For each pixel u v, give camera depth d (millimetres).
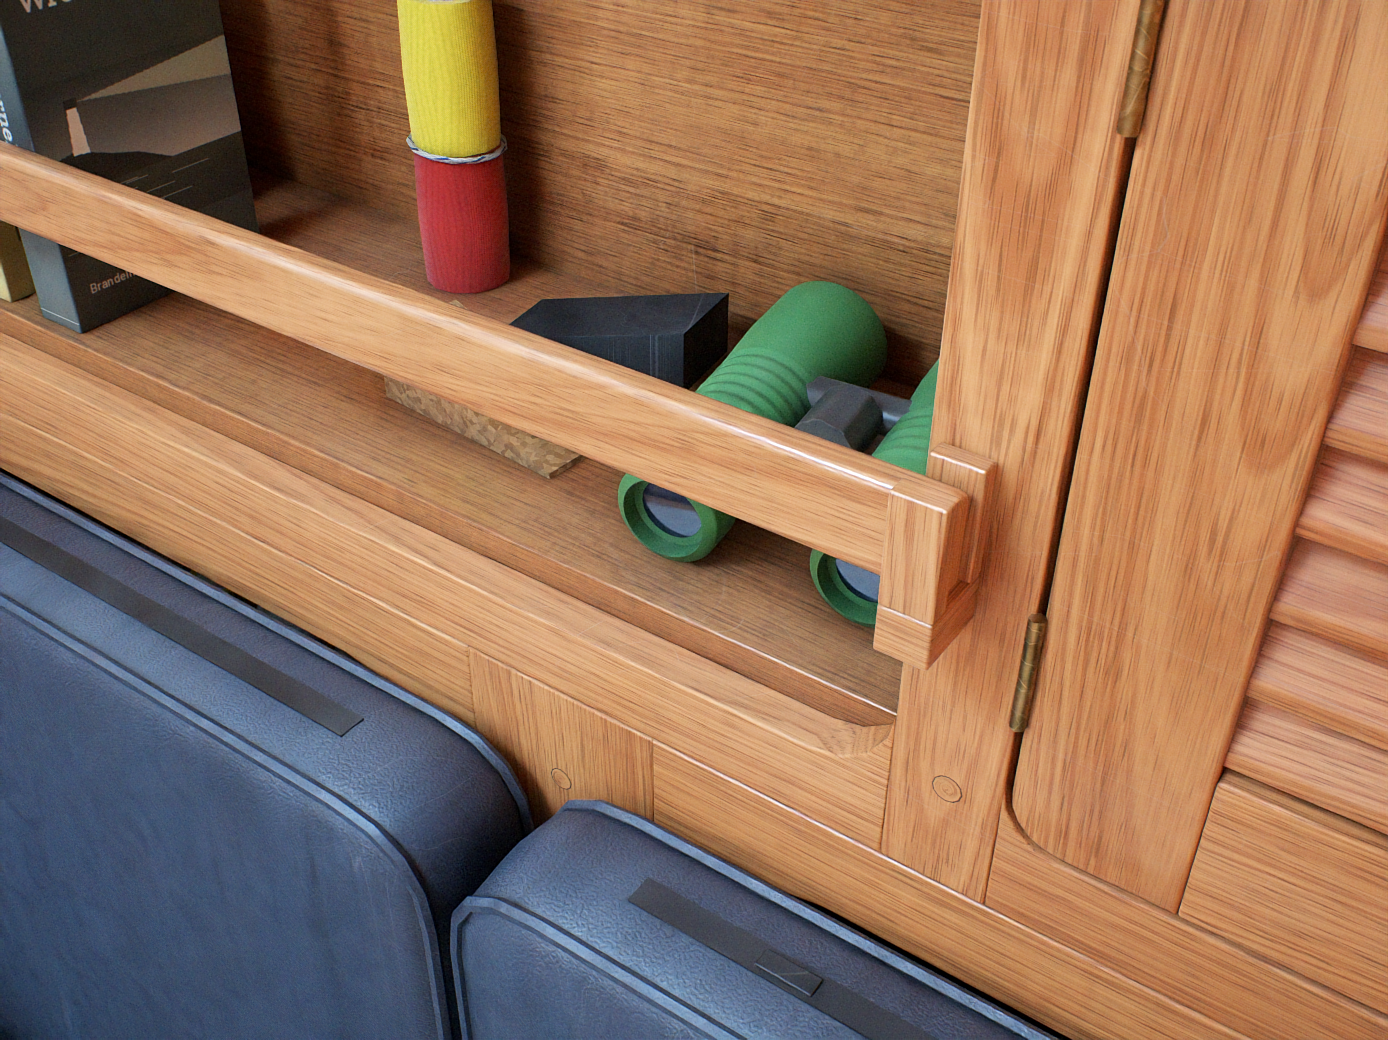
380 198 795
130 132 664
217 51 688
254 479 606
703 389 558
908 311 631
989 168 343
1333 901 388
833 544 401
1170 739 394
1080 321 348
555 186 716
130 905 697
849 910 511
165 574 653
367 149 782
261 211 795
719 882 511
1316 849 383
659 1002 471
